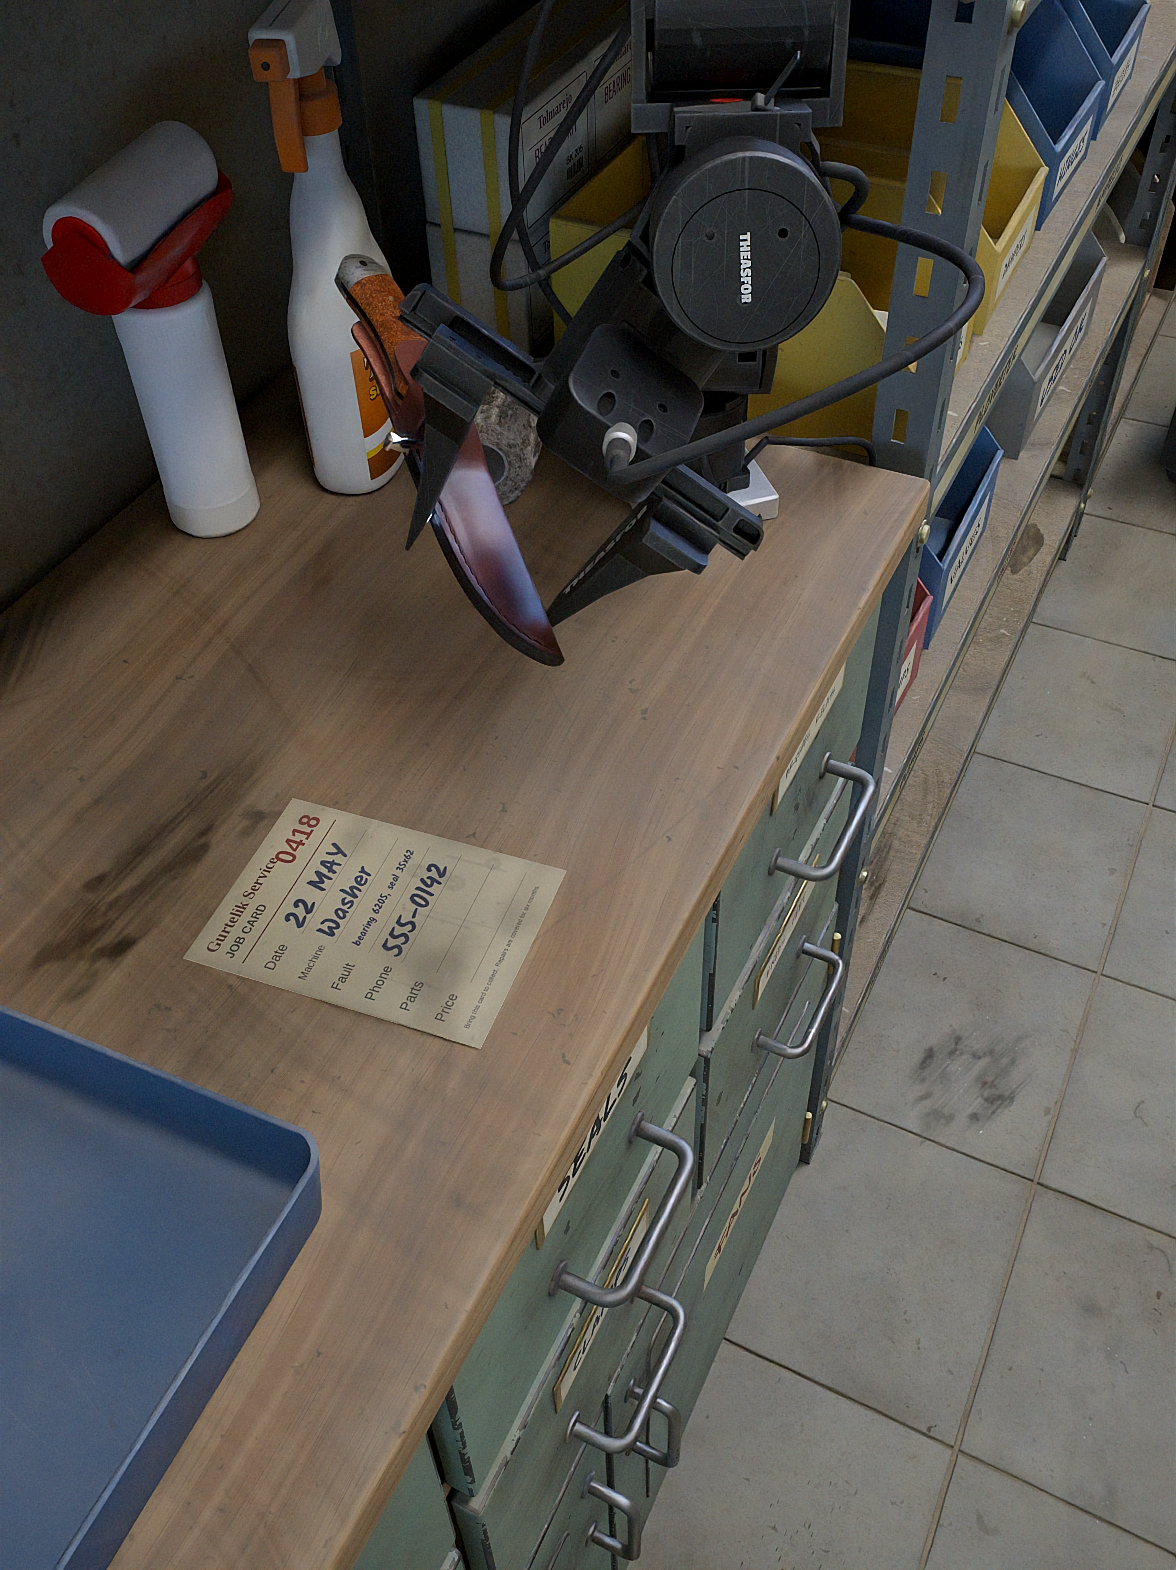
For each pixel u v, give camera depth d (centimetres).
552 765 74.3
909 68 115.2
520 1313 66.2
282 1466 51.2
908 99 116.7
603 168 104.9
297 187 80.9
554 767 74.2
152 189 73.9
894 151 105.2
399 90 106.3
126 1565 49.2
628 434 47.6
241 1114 56.1
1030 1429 139.8
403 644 81.1
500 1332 64.1
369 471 89.5
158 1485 50.9
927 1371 143.6
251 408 98.2
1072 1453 138.2
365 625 82.4
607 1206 75.8
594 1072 61.8
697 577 84.5
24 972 66.2
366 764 74.7
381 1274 55.8
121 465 91.5
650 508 60.3
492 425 85.5
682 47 49.6
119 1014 64.5
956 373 107.9
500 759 74.7
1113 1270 150.2
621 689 78.1
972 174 80.0
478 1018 63.7
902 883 170.6
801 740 78.4
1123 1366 143.6
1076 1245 152.1
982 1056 167.8
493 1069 61.9
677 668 79.1
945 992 174.2
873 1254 151.9
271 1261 53.2
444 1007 64.1
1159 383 264.1
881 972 176.5
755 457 92.7
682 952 68.3
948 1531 133.8
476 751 75.2
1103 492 242.1
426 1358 53.6
